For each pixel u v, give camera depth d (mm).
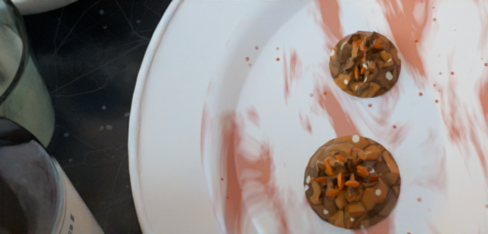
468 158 579
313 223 569
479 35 604
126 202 612
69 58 644
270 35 606
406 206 571
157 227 557
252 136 587
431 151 581
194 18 599
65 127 629
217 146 579
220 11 601
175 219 559
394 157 581
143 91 583
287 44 605
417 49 602
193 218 560
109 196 614
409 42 604
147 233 553
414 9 611
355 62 588
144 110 579
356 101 592
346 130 587
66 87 638
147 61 587
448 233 565
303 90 595
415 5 612
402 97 593
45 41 649
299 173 579
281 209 572
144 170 568
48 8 614
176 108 582
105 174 619
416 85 595
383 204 570
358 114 590
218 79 590
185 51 593
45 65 643
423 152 581
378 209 570
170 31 595
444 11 610
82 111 632
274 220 570
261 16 604
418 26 607
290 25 609
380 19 609
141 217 556
